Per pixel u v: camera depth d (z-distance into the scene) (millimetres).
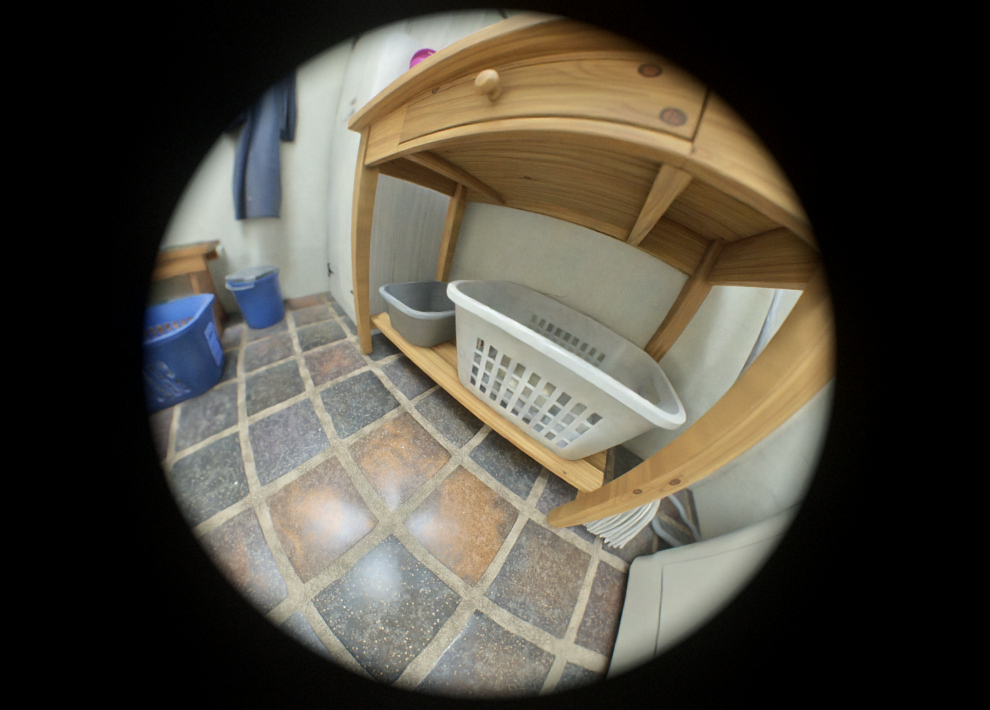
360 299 568
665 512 423
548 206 495
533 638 150
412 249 757
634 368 467
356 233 428
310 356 592
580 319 550
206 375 259
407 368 732
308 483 287
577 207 402
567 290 631
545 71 83
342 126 413
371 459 406
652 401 562
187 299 223
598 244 509
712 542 141
